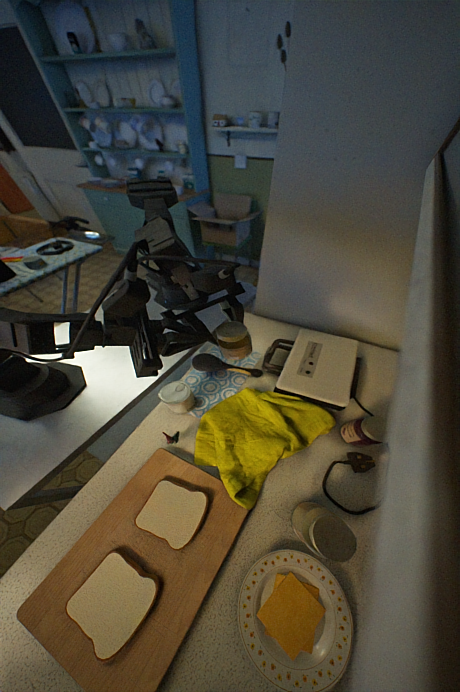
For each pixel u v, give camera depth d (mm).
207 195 2157
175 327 325
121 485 475
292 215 508
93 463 1255
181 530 402
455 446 52
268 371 630
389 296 584
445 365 68
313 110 361
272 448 489
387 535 53
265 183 1929
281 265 633
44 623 339
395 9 267
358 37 291
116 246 2828
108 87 1765
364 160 387
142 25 1347
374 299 609
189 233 2216
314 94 346
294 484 476
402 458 62
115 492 467
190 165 2016
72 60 1620
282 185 466
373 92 323
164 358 680
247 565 393
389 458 68
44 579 370
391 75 306
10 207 3878
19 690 311
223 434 512
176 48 1326
